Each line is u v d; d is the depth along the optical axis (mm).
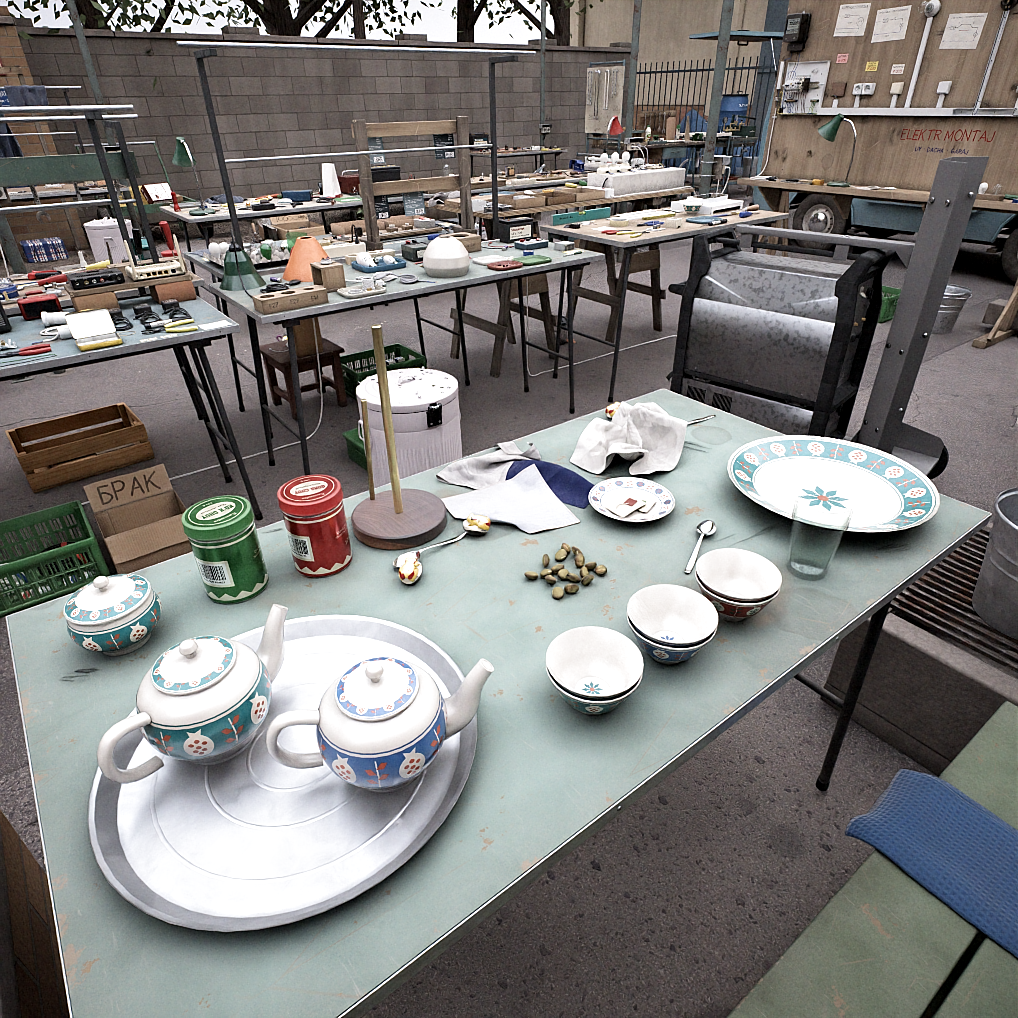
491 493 1135
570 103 11157
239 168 8609
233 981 515
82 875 588
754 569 873
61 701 759
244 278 2355
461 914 555
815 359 2337
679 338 2658
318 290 2155
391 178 4533
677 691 759
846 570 946
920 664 1442
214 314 2128
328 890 571
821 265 2399
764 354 2455
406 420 1946
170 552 2235
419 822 623
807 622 855
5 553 2194
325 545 922
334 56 8731
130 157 2253
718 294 2489
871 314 2421
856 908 860
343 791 652
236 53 8076
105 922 554
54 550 2012
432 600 902
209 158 8362
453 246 2436
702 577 860
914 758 1532
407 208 3000
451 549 1004
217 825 623
